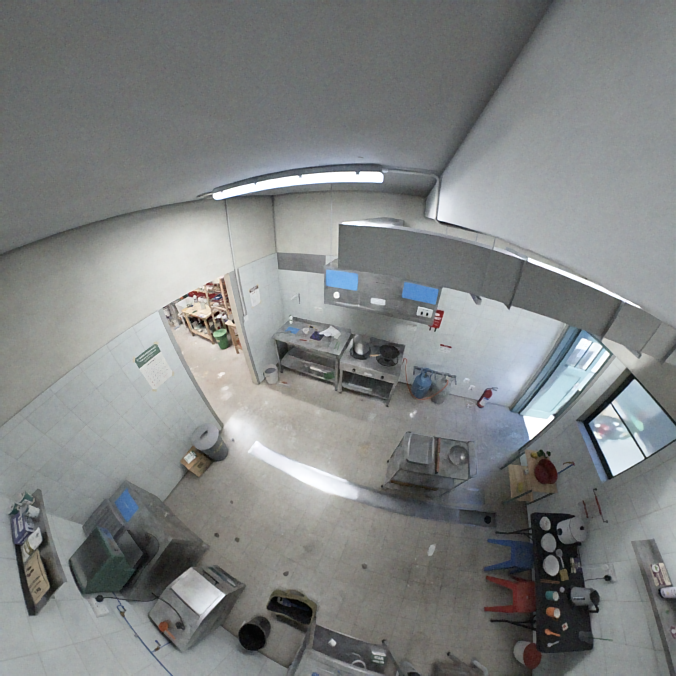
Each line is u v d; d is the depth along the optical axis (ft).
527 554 2.688
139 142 0.788
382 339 10.901
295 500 6.579
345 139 1.590
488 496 5.724
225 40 0.265
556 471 4.028
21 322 1.566
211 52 0.303
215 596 2.332
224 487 6.692
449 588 3.199
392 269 3.258
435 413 9.904
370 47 0.356
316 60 0.450
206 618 1.752
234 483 6.918
